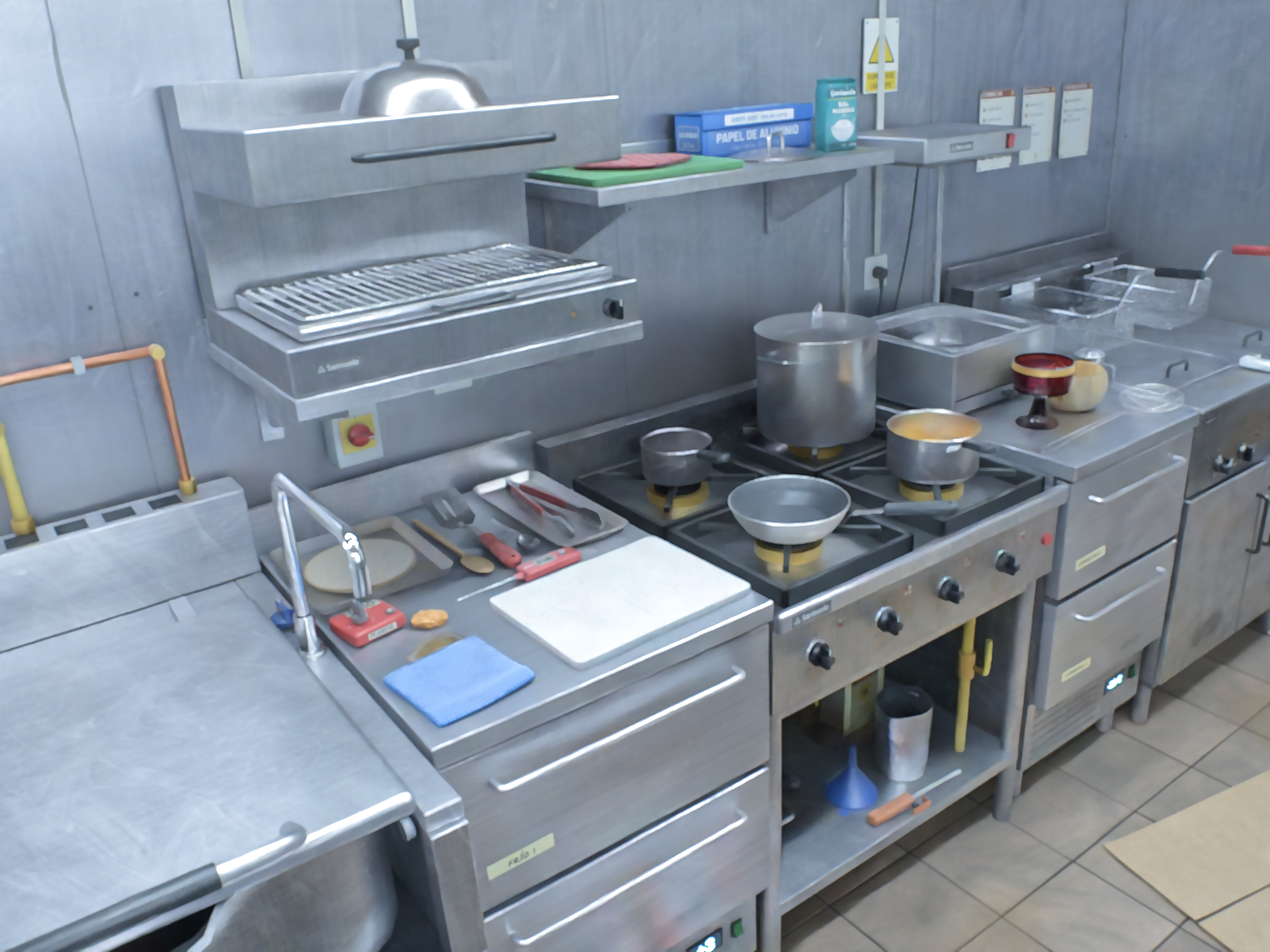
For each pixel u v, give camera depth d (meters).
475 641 1.579
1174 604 2.573
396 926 1.472
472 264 1.799
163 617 1.724
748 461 2.361
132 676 1.483
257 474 1.919
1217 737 2.689
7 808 1.221
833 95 2.171
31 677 1.493
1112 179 3.251
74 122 1.588
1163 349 2.822
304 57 1.759
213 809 1.206
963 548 1.946
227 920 1.144
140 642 1.572
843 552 1.924
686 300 2.395
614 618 1.619
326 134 1.394
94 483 1.757
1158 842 2.343
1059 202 3.127
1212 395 2.460
